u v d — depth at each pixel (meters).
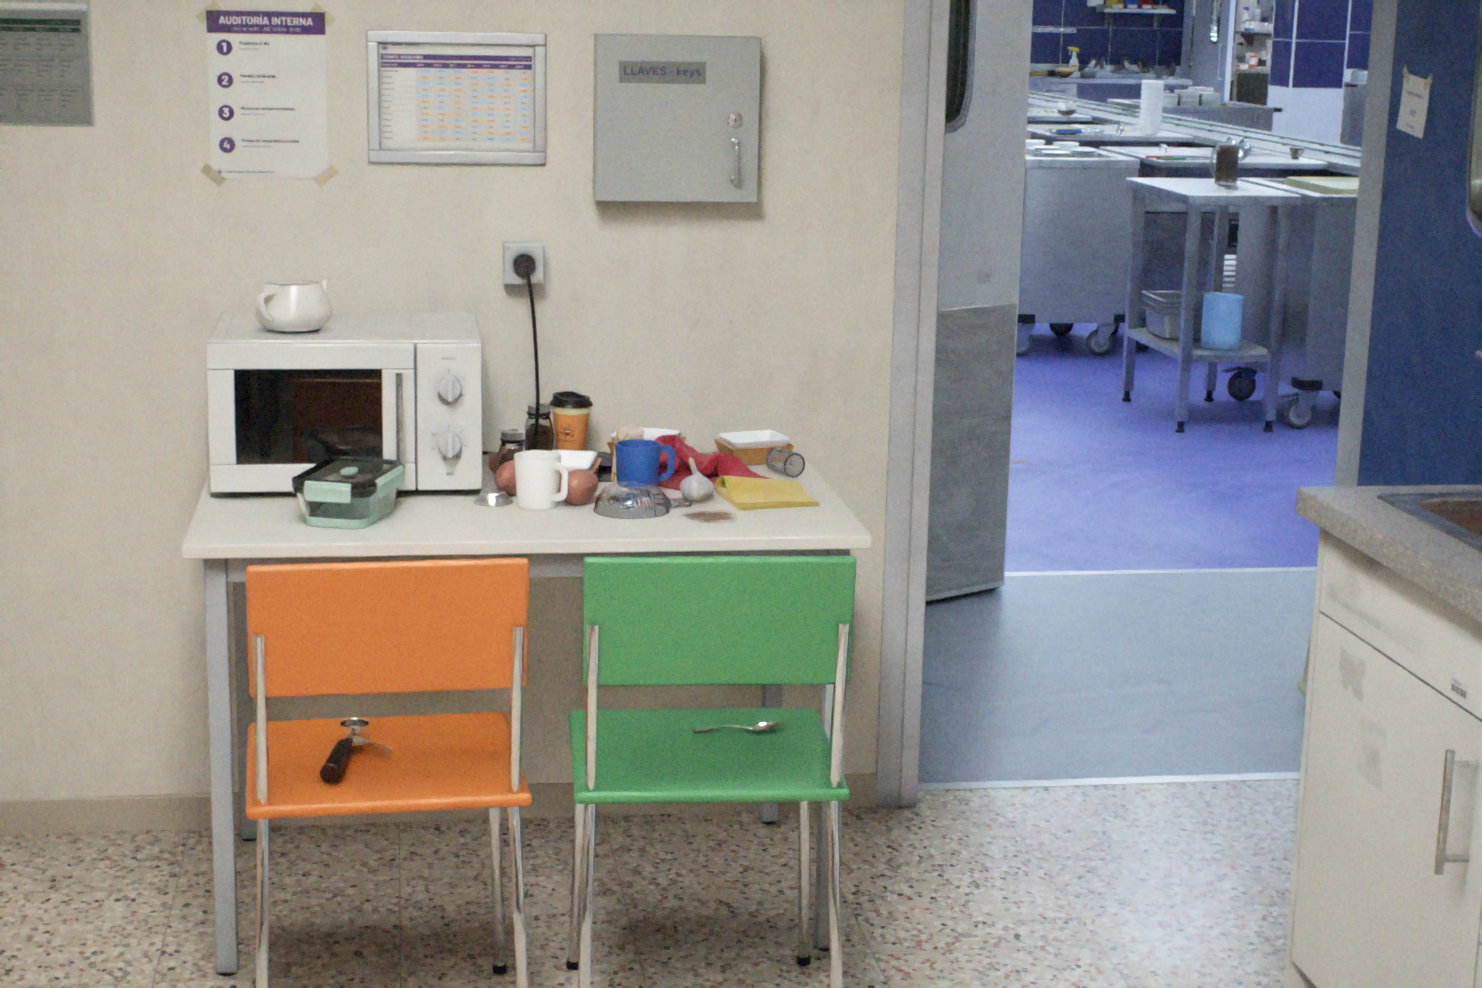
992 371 6.055
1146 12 20.085
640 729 3.602
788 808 4.539
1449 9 4.060
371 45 4.090
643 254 4.257
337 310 4.197
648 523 3.741
